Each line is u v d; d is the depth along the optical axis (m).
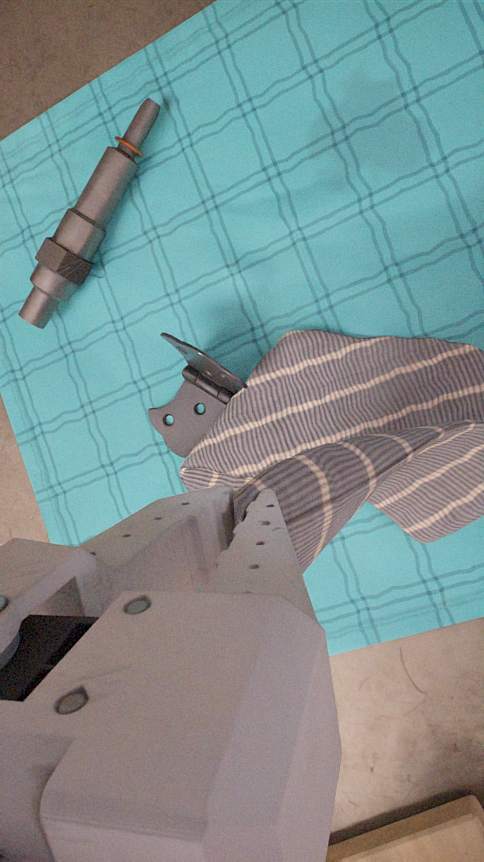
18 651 0.100
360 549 0.280
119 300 0.315
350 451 0.181
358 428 0.275
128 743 0.073
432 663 0.273
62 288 0.305
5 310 0.338
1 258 0.338
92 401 0.322
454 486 0.244
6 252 0.337
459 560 0.267
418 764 0.276
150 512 0.153
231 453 0.279
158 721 0.076
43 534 0.335
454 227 0.264
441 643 0.271
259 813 0.067
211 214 0.299
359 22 0.274
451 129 0.263
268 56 0.287
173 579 0.143
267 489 0.160
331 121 0.279
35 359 0.333
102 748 0.073
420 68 0.266
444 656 0.271
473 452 0.229
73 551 0.113
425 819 0.267
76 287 0.323
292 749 0.076
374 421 0.273
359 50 0.274
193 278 0.302
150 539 0.137
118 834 0.066
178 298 0.305
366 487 0.180
